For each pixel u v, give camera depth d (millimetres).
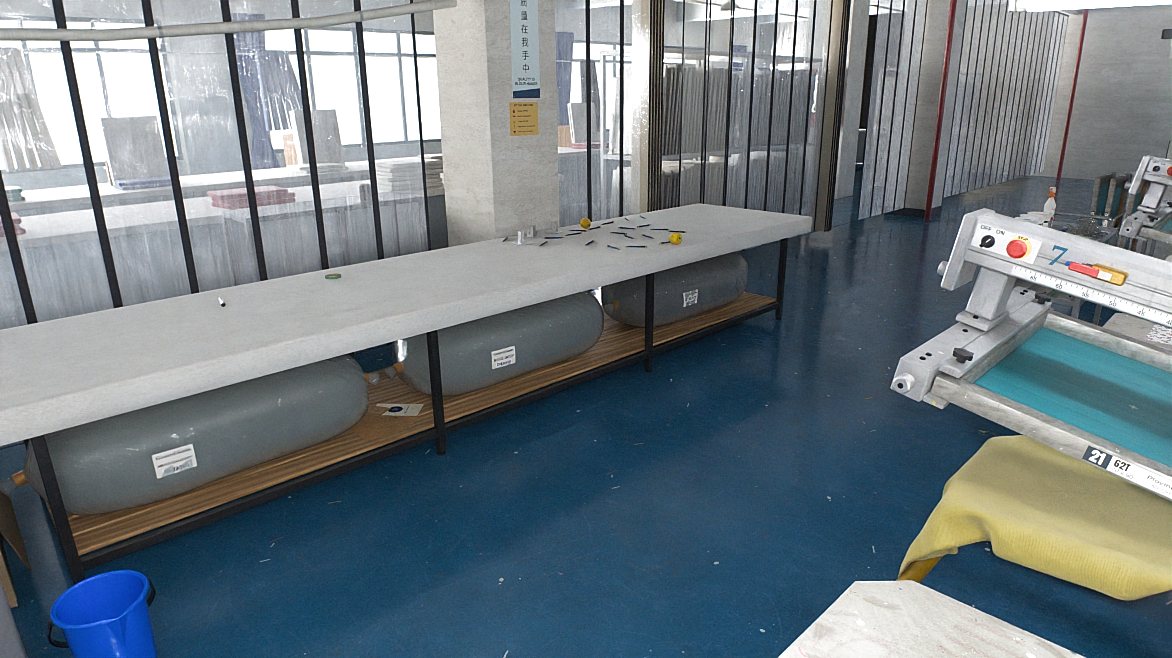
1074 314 4079
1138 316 1324
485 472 3374
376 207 4517
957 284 1578
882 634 1138
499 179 4779
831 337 5180
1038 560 1377
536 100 4850
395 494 3191
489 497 3160
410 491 3215
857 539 2811
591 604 2477
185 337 2853
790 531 2875
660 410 4016
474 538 2863
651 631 2344
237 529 2931
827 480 3252
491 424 3873
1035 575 2563
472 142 4811
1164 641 2216
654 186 6185
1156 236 2855
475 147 4799
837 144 8303
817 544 2786
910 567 1646
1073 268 1348
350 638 2325
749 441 3638
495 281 3659
